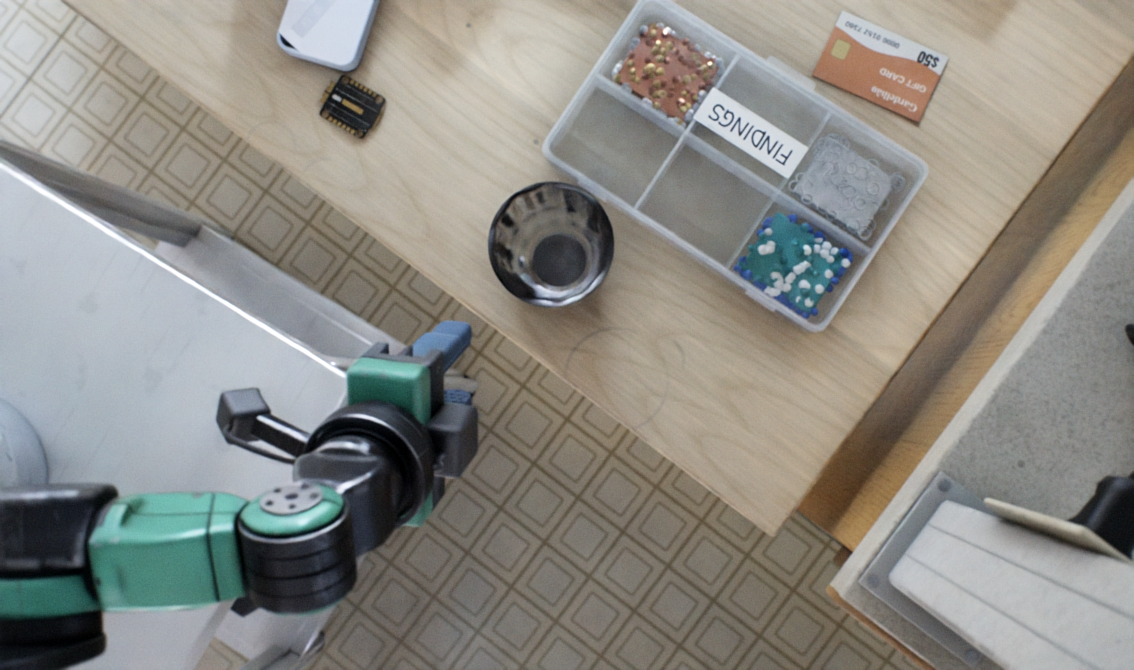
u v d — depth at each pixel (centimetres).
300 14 86.0
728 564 155.8
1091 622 41.6
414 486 49.4
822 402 83.4
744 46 85.3
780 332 83.9
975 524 59.1
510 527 158.0
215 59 87.8
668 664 155.5
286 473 85.6
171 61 88.1
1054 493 66.5
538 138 85.9
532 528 157.8
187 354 86.6
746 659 154.9
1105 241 67.2
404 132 86.6
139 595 42.7
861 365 83.3
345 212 86.5
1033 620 45.9
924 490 66.9
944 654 66.3
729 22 85.5
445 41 86.8
